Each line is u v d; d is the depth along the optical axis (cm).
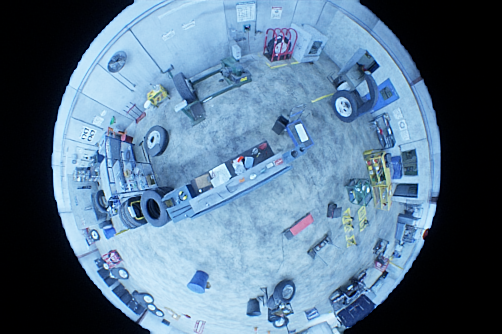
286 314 188.1
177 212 215.5
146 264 284.6
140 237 299.3
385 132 292.5
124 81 171.8
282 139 329.3
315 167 322.3
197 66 316.4
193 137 330.9
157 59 197.2
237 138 329.8
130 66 147.5
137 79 206.4
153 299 223.3
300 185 318.2
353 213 306.6
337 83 314.6
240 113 336.3
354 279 241.8
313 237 303.0
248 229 308.3
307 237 303.5
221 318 248.3
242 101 339.8
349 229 301.0
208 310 258.9
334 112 305.5
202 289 209.7
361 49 154.6
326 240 270.9
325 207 311.4
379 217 298.3
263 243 303.9
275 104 338.8
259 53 361.4
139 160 326.1
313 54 307.9
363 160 323.3
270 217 311.1
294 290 240.8
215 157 325.7
